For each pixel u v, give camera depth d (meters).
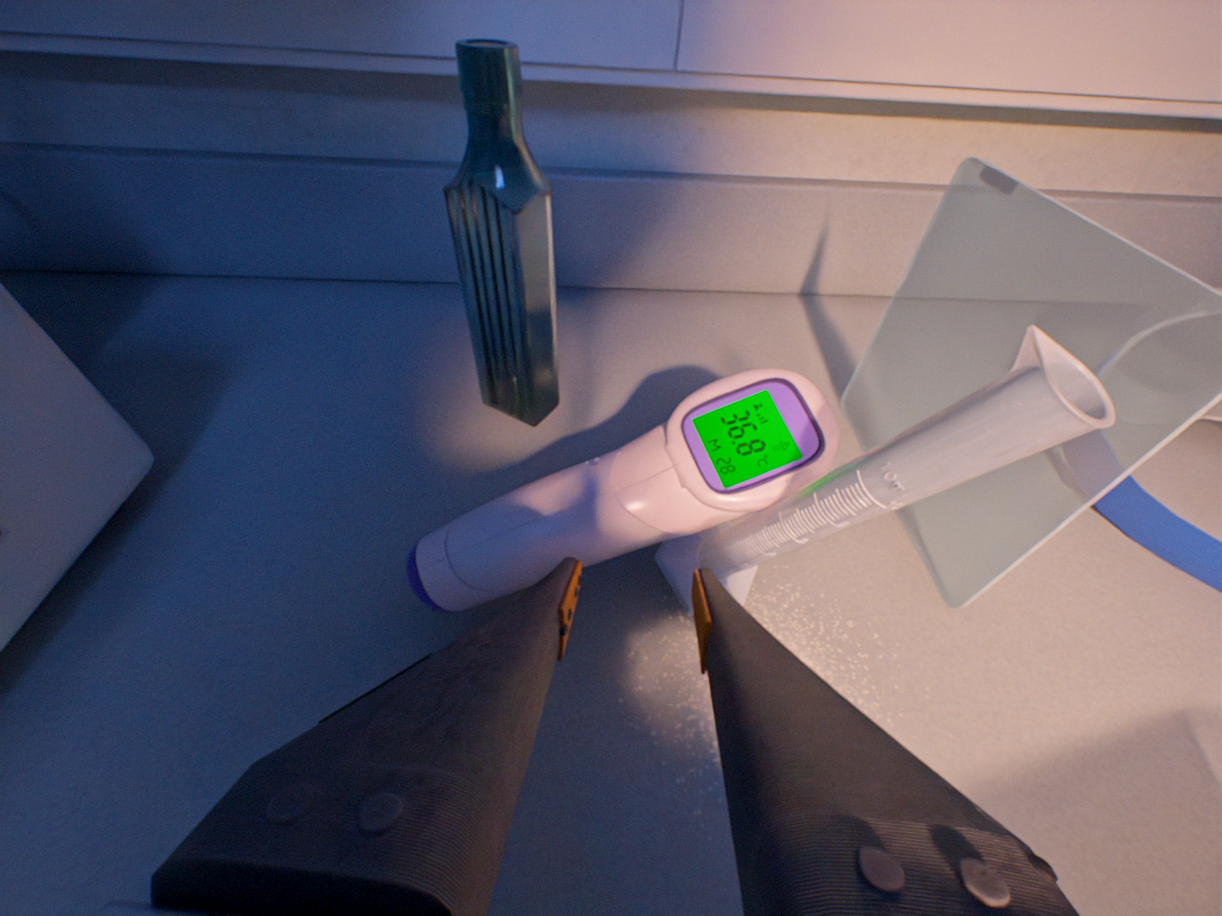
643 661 0.175
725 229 0.330
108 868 0.130
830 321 0.344
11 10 0.234
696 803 0.147
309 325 0.308
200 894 0.050
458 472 0.231
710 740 0.158
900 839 0.054
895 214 0.327
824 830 0.055
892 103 0.299
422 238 0.328
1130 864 0.142
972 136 0.313
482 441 0.246
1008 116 0.306
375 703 0.071
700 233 0.332
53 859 0.131
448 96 0.288
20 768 0.144
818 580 0.201
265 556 0.196
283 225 0.318
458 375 0.281
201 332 0.297
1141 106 0.281
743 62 0.258
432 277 0.347
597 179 0.306
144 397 0.255
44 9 0.234
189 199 0.305
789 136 0.309
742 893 0.062
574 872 0.134
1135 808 0.151
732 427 0.160
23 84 0.277
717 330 0.329
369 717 0.068
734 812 0.070
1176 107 0.282
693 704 0.166
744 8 0.243
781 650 0.091
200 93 0.283
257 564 0.193
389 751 0.062
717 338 0.322
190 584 0.186
